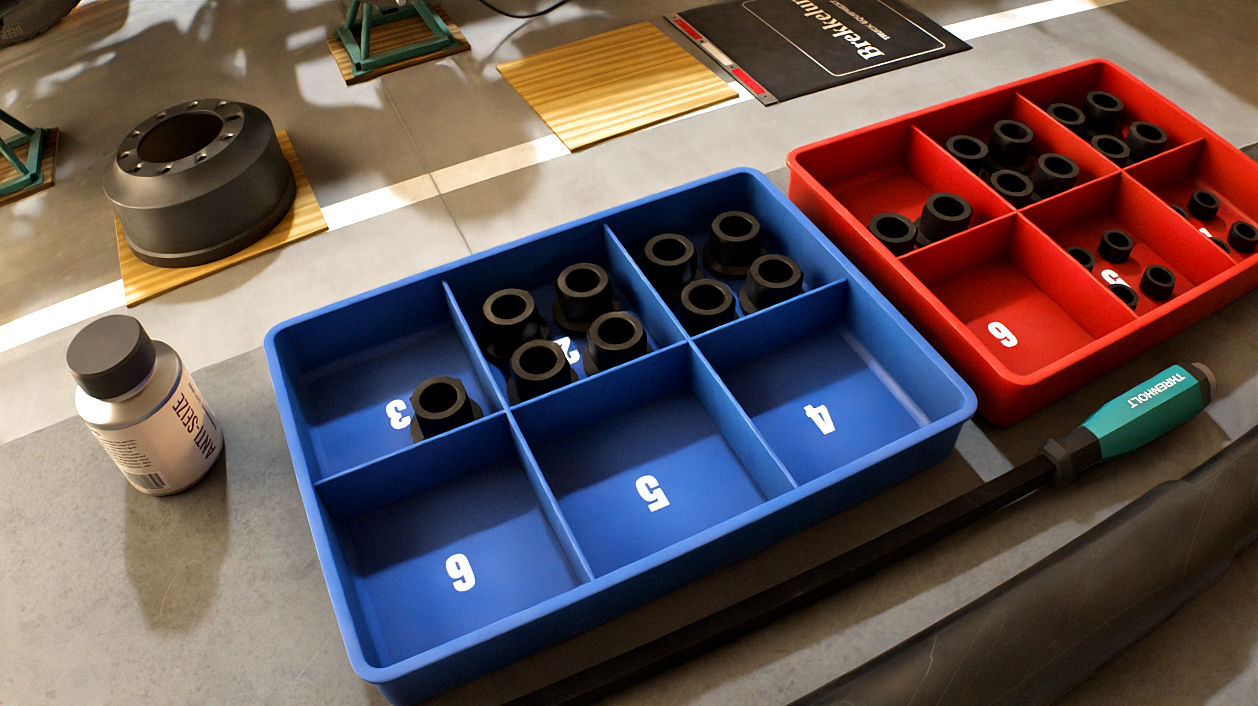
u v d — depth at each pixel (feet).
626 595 1.445
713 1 9.411
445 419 1.679
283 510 1.671
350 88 8.472
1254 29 9.134
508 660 1.419
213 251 6.645
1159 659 1.382
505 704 1.356
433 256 6.691
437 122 7.959
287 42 9.257
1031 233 1.961
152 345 1.587
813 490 1.474
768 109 7.899
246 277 6.624
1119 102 2.366
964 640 1.245
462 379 1.875
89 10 10.479
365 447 1.759
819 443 1.728
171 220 6.364
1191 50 8.695
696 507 1.640
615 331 1.872
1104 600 1.269
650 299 1.869
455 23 9.298
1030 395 1.673
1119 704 1.336
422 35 9.007
